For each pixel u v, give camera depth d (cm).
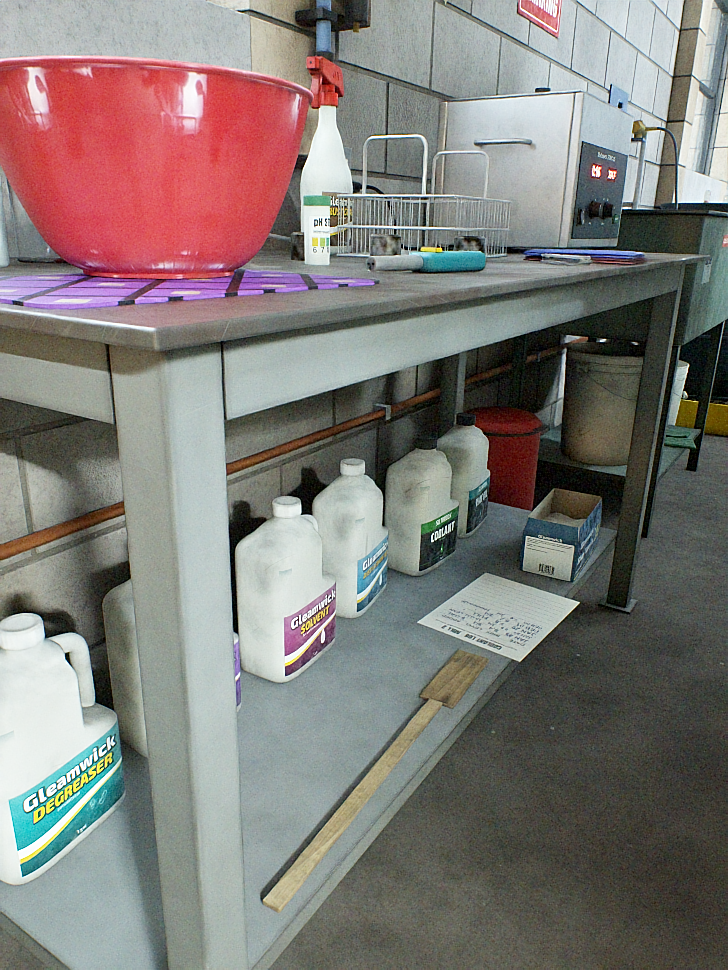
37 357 49.2
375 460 199.6
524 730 142.1
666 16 340.8
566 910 104.8
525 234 143.7
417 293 58.2
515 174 141.6
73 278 61.8
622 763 133.9
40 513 114.9
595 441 241.2
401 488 155.3
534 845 115.7
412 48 173.8
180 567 47.4
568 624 180.3
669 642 173.4
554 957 98.0
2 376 52.0
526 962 97.3
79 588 124.2
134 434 45.9
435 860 112.6
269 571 115.3
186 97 52.7
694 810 123.4
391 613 145.3
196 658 50.5
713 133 488.4
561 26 243.3
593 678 158.9
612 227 161.1
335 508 136.0
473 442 174.5
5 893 83.6
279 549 115.7
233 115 55.1
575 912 104.5
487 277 77.6
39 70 51.2
